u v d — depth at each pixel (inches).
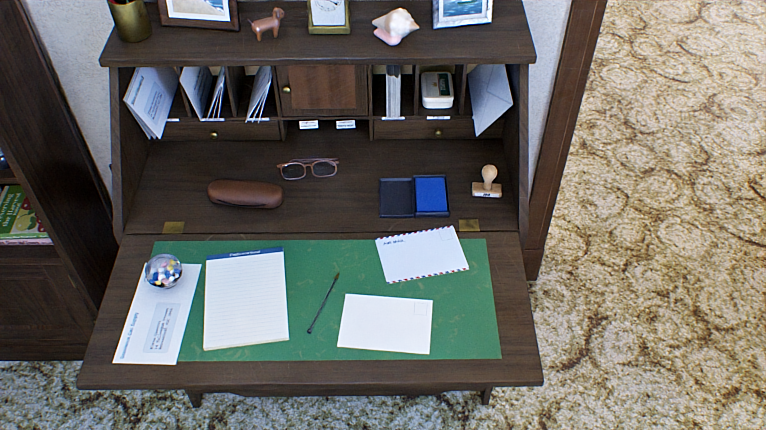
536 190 76.75
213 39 55.06
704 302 86.56
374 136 61.88
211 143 62.06
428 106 60.72
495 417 76.31
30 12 60.68
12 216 68.88
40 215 62.85
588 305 86.32
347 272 52.19
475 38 55.02
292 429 75.44
